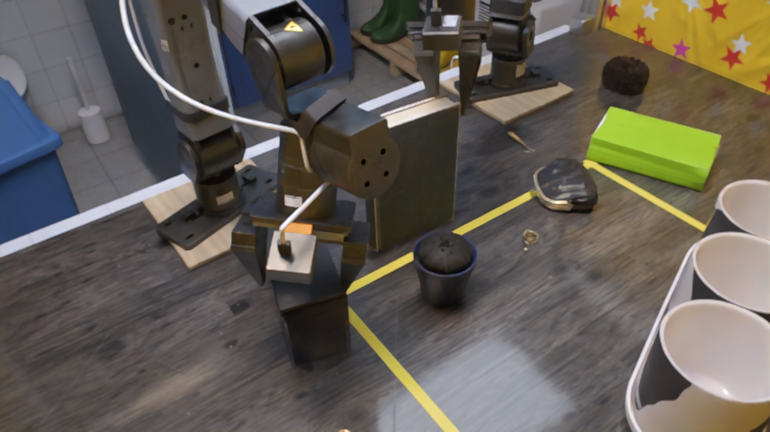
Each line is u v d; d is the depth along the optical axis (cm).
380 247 87.4
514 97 116.6
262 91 57.8
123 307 80.7
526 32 107.9
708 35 122.0
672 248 86.5
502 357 73.4
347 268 64.6
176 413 68.7
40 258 88.0
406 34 326.2
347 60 295.3
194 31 73.5
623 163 99.4
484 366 72.5
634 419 64.7
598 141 100.1
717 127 109.1
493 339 75.4
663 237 88.3
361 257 63.4
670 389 58.5
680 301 69.7
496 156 104.1
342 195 97.1
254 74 57.5
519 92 117.3
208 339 76.4
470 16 76.5
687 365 69.2
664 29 129.0
